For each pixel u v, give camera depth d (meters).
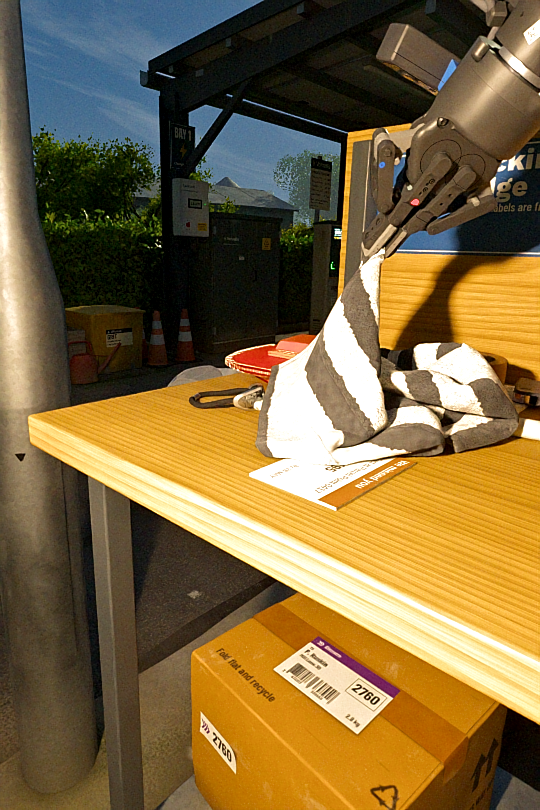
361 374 0.421
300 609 0.761
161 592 1.699
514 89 0.352
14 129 0.785
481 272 0.675
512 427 0.453
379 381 0.448
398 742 0.558
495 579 0.264
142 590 1.707
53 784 1.063
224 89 4.470
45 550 0.930
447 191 0.429
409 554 0.284
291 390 0.487
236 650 0.680
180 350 5.141
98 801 1.054
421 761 0.538
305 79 5.003
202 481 0.365
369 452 0.392
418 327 0.745
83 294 5.429
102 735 1.197
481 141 0.377
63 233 5.197
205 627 1.547
